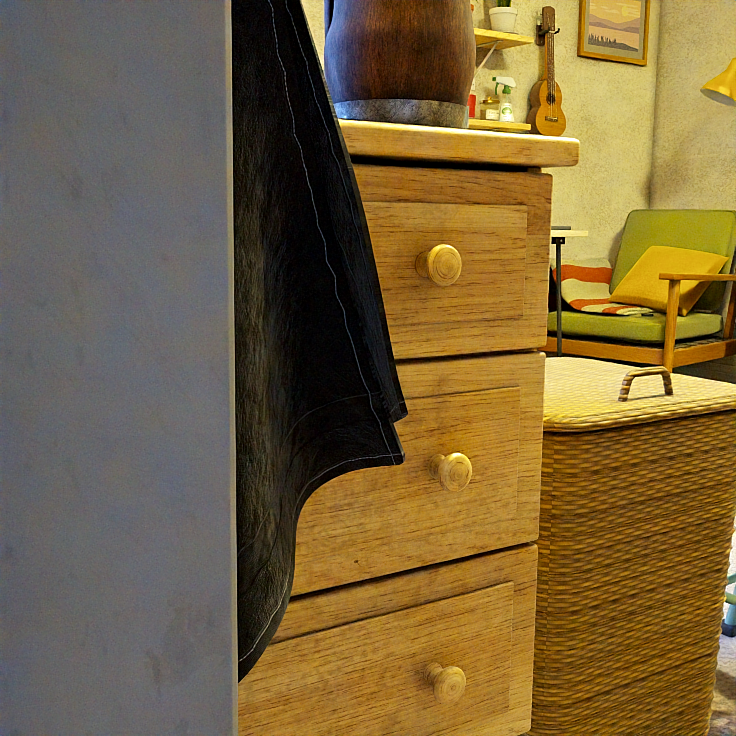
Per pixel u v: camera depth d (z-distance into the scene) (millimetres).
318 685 758
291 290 652
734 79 3657
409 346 767
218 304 189
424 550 804
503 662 869
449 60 775
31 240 175
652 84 4372
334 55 790
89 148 176
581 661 1043
